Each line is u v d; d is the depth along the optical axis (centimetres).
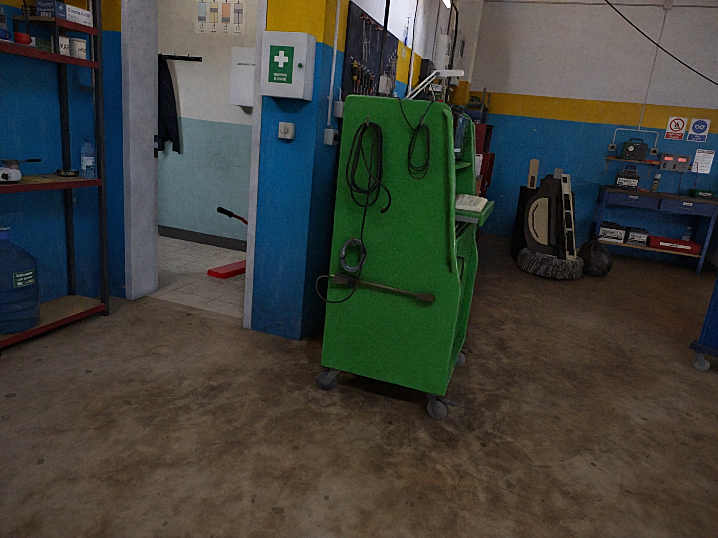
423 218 202.0
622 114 620.8
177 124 459.1
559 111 642.5
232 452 186.6
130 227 310.6
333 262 218.9
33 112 260.2
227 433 197.5
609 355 316.0
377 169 199.3
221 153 455.5
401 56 380.3
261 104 265.3
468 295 268.7
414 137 196.4
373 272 213.9
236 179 456.1
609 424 234.2
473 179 255.4
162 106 445.5
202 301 334.1
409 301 211.4
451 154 188.7
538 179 667.6
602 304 423.7
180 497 162.1
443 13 490.8
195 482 169.4
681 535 168.8
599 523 170.3
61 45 242.2
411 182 200.5
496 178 684.5
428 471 187.6
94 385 221.1
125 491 162.2
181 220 485.0
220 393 225.4
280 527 154.3
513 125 663.5
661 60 596.2
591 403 252.3
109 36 286.9
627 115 619.3
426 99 410.0
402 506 168.5
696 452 218.8
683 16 580.5
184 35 442.6
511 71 650.7
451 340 209.0
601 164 639.8
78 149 289.7
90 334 269.4
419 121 194.5
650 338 354.3
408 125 196.2
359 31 286.3
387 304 214.9
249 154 446.6
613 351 323.2
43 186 241.6
